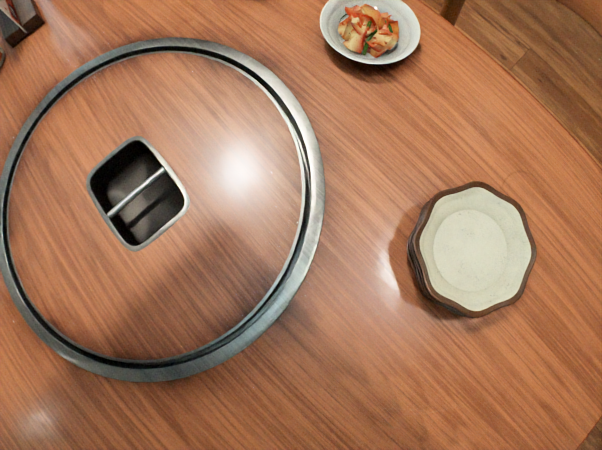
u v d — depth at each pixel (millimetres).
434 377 341
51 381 350
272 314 360
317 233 376
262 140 401
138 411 342
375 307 359
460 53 418
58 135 414
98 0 460
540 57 1243
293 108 406
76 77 430
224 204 387
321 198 383
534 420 323
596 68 1231
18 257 383
